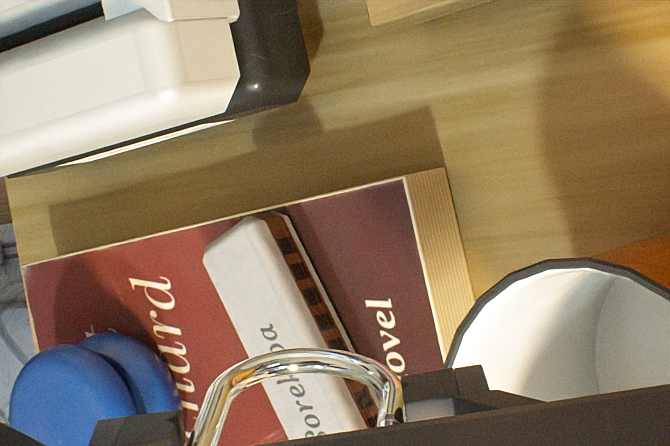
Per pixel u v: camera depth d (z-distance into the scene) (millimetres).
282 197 537
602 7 457
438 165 498
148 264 548
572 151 469
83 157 547
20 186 613
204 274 533
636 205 459
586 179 468
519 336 429
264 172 540
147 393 536
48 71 485
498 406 261
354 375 306
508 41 477
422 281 480
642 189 457
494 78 481
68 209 599
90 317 568
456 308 488
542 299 425
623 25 454
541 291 419
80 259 567
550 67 469
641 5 449
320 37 518
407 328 486
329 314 494
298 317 487
